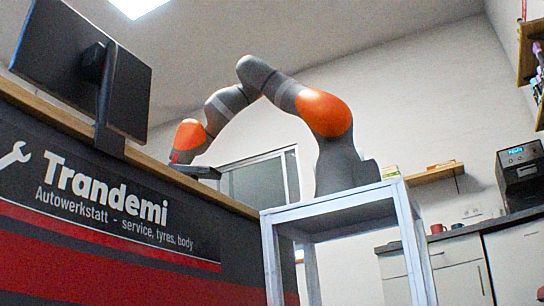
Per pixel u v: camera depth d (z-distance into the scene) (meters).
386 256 2.290
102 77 1.105
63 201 0.860
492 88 2.836
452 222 2.656
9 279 0.670
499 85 2.816
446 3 2.992
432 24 3.221
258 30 3.182
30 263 0.729
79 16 1.168
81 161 0.943
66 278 0.801
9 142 0.760
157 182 1.193
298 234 1.505
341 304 2.805
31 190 0.786
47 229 0.798
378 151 3.101
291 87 1.613
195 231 1.296
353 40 3.373
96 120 1.009
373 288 2.745
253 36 3.241
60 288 0.778
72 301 0.795
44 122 0.864
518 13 2.146
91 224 0.919
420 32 3.293
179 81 3.691
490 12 2.885
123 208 1.034
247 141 3.711
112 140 1.009
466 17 3.136
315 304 1.496
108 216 0.977
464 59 3.023
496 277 1.968
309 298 1.515
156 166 1.162
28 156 0.800
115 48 1.157
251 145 3.675
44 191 0.818
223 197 1.455
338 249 2.969
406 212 1.132
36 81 0.966
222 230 1.444
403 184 1.165
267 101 3.773
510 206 2.257
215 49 3.342
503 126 2.704
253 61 1.669
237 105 1.745
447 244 2.151
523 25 1.690
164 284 1.086
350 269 2.872
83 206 0.912
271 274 1.259
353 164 1.408
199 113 4.121
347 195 1.236
